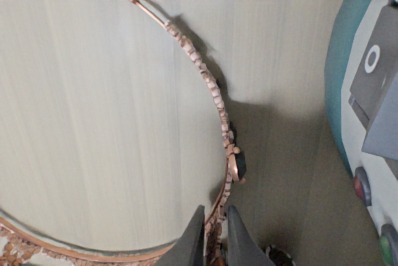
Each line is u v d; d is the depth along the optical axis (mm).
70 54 121
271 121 121
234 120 123
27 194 163
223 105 116
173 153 136
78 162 147
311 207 137
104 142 139
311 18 101
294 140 123
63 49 121
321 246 147
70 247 178
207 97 120
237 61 112
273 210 141
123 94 126
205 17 107
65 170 151
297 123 119
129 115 130
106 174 148
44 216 169
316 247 148
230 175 126
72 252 173
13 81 131
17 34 121
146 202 152
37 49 123
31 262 191
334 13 100
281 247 151
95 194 155
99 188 153
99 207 159
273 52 108
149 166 141
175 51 114
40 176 155
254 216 145
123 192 151
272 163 130
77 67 123
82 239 173
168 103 124
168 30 101
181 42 101
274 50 108
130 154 140
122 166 144
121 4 109
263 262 96
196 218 123
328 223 140
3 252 162
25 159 151
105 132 136
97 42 117
